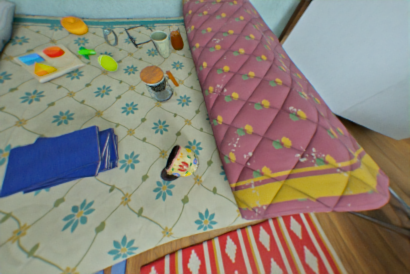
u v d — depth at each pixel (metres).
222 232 0.716
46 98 0.465
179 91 0.512
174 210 0.329
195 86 0.528
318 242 0.721
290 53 0.885
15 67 0.512
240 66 0.386
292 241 0.715
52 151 0.321
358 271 0.695
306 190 0.248
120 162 0.385
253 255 0.681
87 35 0.618
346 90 0.849
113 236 0.305
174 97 0.498
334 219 0.777
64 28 0.625
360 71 0.773
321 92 0.922
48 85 0.488
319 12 0.726
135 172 0.375
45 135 0.410
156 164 0.387
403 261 0.729
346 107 0.901
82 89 0.490
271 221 0.744
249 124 0.316
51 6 0.640
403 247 0.752
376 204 0.227
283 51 0.512
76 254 0.295
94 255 0.298
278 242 0.709
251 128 0.312
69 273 0.293
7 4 0.570
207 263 0.658
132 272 0.642
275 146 0.286
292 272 0.668
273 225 0.737
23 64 0.500
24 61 0.488
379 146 0.992
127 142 0.412
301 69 0.904
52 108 0.450
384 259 0.724
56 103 0.459
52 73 0.501
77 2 0.637
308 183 0.250
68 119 0.436
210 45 0.443
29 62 0.495
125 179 0.366
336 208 0.230
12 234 0.312
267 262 0.675
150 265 0.647
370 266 0.708
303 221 0.755
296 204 0.245
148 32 0.661
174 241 0.691
